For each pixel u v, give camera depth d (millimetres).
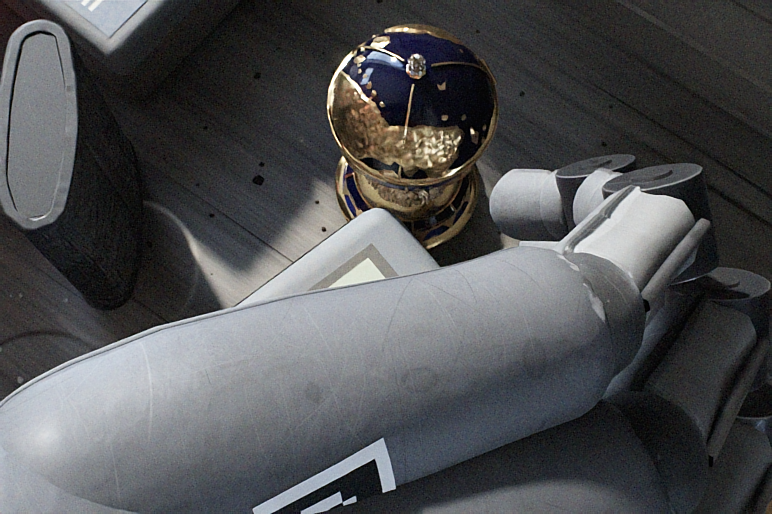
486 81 377
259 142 466
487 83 378
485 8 485
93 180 370
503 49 480
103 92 471
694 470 132
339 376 110
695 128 471
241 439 105
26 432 103
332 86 385
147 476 102
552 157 467
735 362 160
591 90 475
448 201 441
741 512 165
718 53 389
